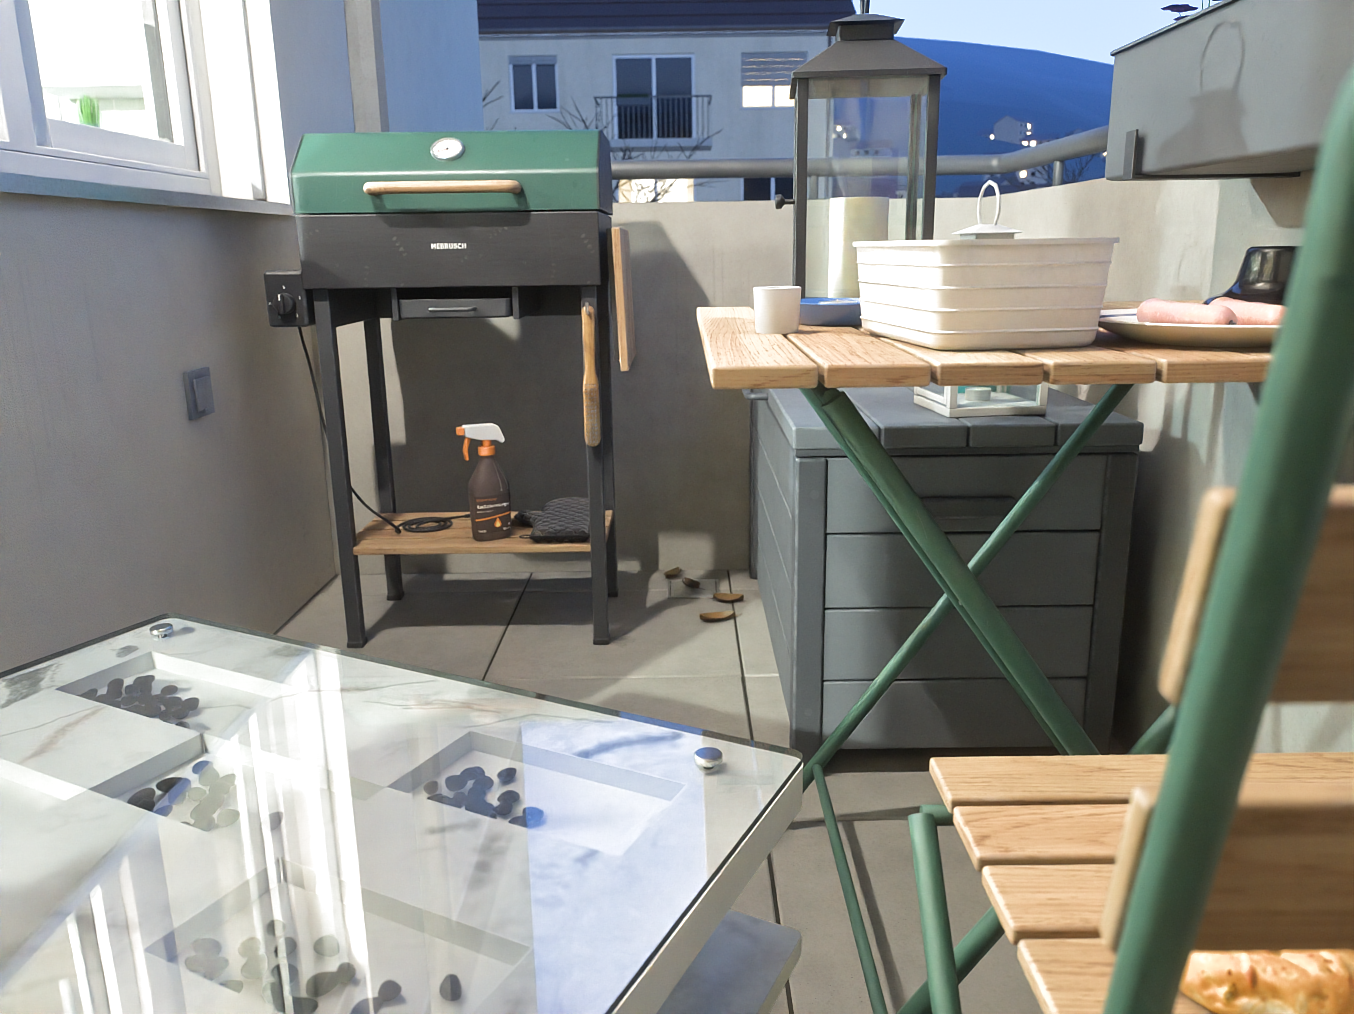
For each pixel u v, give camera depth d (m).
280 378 2.219
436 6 3.696
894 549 1.457
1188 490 1.406
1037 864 0.575
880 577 1.467
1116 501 1.434
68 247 1.458
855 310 0.964
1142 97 1.138
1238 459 1.278
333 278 1.876
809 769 1.382
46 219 1.408
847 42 1.090
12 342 1.334
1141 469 1.549
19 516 1.343
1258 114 0.910
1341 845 0.278
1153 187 1.497
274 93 2.228
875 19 1.080
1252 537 0.221
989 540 1.309
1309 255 0.197
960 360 0.681
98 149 1.822
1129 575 1.596
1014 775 0.661
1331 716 1.100
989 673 1.504
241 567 2.011
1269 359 0.678
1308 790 0.276
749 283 2.378
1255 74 0.914
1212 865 0.261
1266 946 0.296
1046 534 1.452
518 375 2.430
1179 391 1.427
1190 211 1.390
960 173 2.366
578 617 2.231
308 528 2.372
